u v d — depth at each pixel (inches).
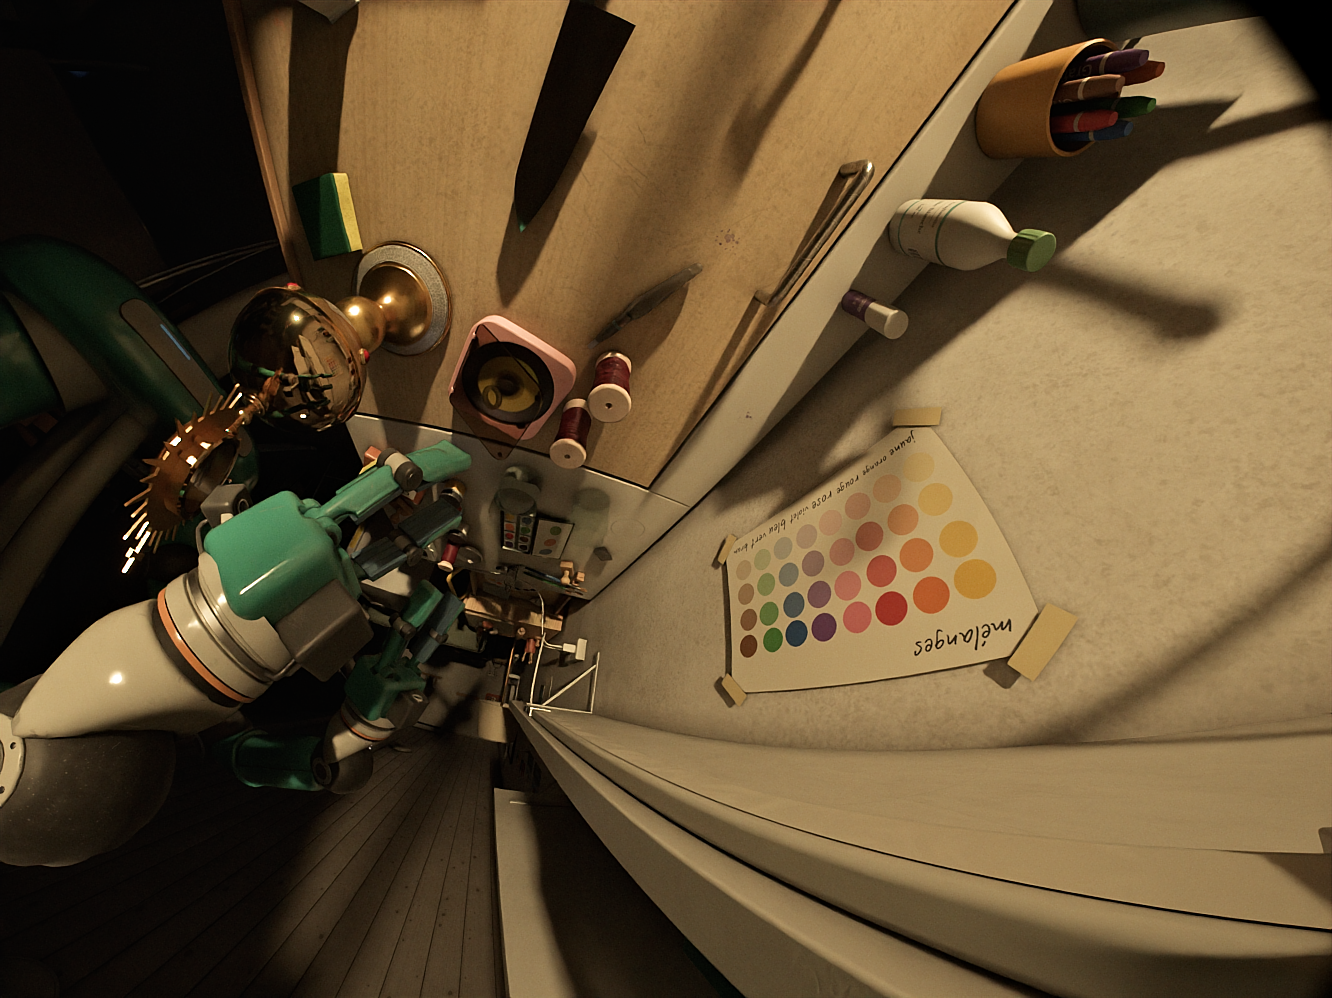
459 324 9.57
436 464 5.50
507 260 7.07
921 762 2.70
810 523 9.52
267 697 105.06
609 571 30.40
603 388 8.70
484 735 61.99
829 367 8.07
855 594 6.96
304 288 6.45
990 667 2.42
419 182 3.98
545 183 4.33
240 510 3.81
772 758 6.20
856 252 3.82
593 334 9.83
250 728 8.05
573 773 5.42
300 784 6.50
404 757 90.75
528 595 48.93
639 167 3.79
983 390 2.60
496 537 27.19
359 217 4.55
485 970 14.08
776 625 10.27
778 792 3.40
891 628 5.39
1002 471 2.47
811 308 6.32
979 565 3.08
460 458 6.02
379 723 7.95
